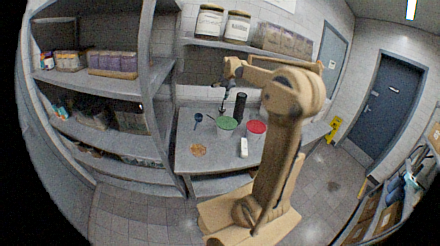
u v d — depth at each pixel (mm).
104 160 345
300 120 105
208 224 185
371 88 1144
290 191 168
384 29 789
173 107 790
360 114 1353
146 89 268
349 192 583
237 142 666
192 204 635
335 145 1586
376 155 755
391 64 804
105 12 396
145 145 410
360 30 1274
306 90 152
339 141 1530
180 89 850
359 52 1356
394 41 642
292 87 163
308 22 1001
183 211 529
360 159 1040
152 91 314
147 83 266
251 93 1073
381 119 900
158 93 798
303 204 665
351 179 779
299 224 424
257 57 470
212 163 484
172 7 526
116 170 352
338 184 792
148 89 275
